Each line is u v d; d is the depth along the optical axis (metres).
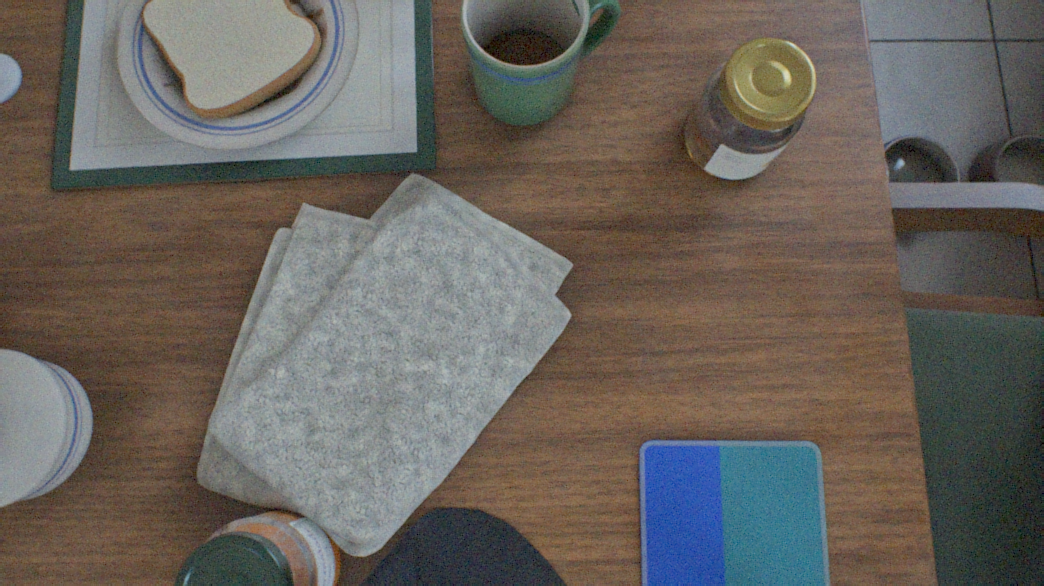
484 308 0.517
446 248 0.522
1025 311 0.869
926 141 1.320
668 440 0.524
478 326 0.515
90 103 0.575
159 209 0.562
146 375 0.536
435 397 0.497
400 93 0.576
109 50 0.585
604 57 0.587
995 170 1.299
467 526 0.511
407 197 0.558
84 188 0.565
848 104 0.578
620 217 0.559
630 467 0.521
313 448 0.485
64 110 0.574
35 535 0.512
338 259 0.529
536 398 0.531
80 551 0.510
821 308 0.544
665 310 0.544
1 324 0.544
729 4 0.596
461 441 0.506
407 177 0.562
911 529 0.511
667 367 0.535
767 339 0.539
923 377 0.818
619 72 0.584
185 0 0.564
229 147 0.548
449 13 0.596
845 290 0.547
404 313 0.511
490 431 0.526
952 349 0.827
